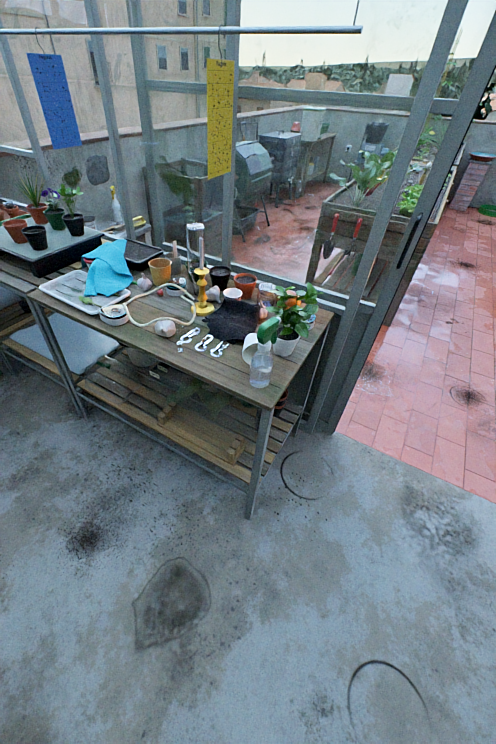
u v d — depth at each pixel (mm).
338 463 1634
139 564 1274
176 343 1046
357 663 1081
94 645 1092
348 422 1830
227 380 929
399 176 905
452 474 1610
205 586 1227
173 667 1058
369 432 1783
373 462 1645
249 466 1321
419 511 1467
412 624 1163
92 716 973
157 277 1285
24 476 1527
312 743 948
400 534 1390
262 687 1031
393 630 1148
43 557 1281
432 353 2314
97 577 1237
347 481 1563
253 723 974
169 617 1154
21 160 2067
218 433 1414
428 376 2134
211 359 994
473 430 1817
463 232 4175
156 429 1440
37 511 1411
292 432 1757
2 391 1914
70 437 1695
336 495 1509
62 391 1930
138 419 1478
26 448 1638
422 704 1015
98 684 1024
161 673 1047
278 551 1325
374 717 991
